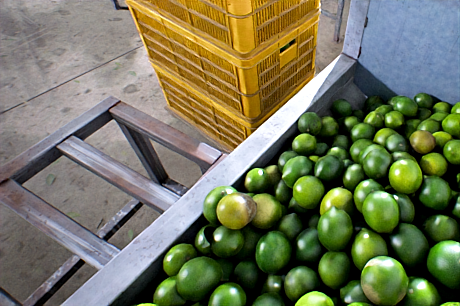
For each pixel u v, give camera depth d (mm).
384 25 717
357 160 601
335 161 528
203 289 394
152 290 475
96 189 1232
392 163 505
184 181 1299
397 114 667
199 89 1199
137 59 1780
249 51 908
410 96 796
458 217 456
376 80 828
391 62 767
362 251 404
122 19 2027
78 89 1575
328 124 671
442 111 685
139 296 452
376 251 401
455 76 693
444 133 590
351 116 715
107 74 1671
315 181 499
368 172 501
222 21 866
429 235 433
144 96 1595
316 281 407
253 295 484
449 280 367
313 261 434
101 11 2061
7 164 651
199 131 1448
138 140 863
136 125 761
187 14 938
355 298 373
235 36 867
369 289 353
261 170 562
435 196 459
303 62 1242
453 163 540
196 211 497
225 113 1187
